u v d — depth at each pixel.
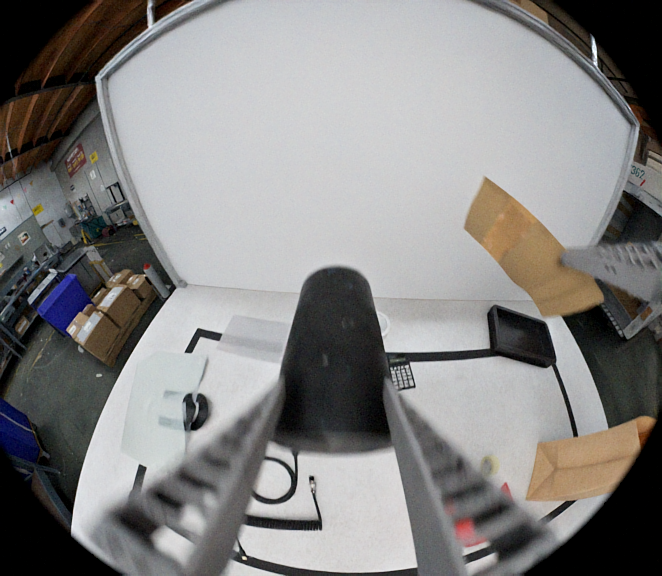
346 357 0.127
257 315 0.646
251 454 0.052
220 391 0.437
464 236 0.470
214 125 0.341
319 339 0.144
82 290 1.360
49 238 3.212
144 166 0.404
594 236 0.294
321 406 0.096
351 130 0.341
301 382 0.115
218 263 0.664
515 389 0.351
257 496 0.231
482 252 0.492
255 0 0.114
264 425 0.070
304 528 0.170
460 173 0.358
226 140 0.370
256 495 0.232
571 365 0.319
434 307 0.633
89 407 0.751
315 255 0.590
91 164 2.951
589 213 0.264
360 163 0.391
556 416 0.227
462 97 0.235
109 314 1.226
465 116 0.263
